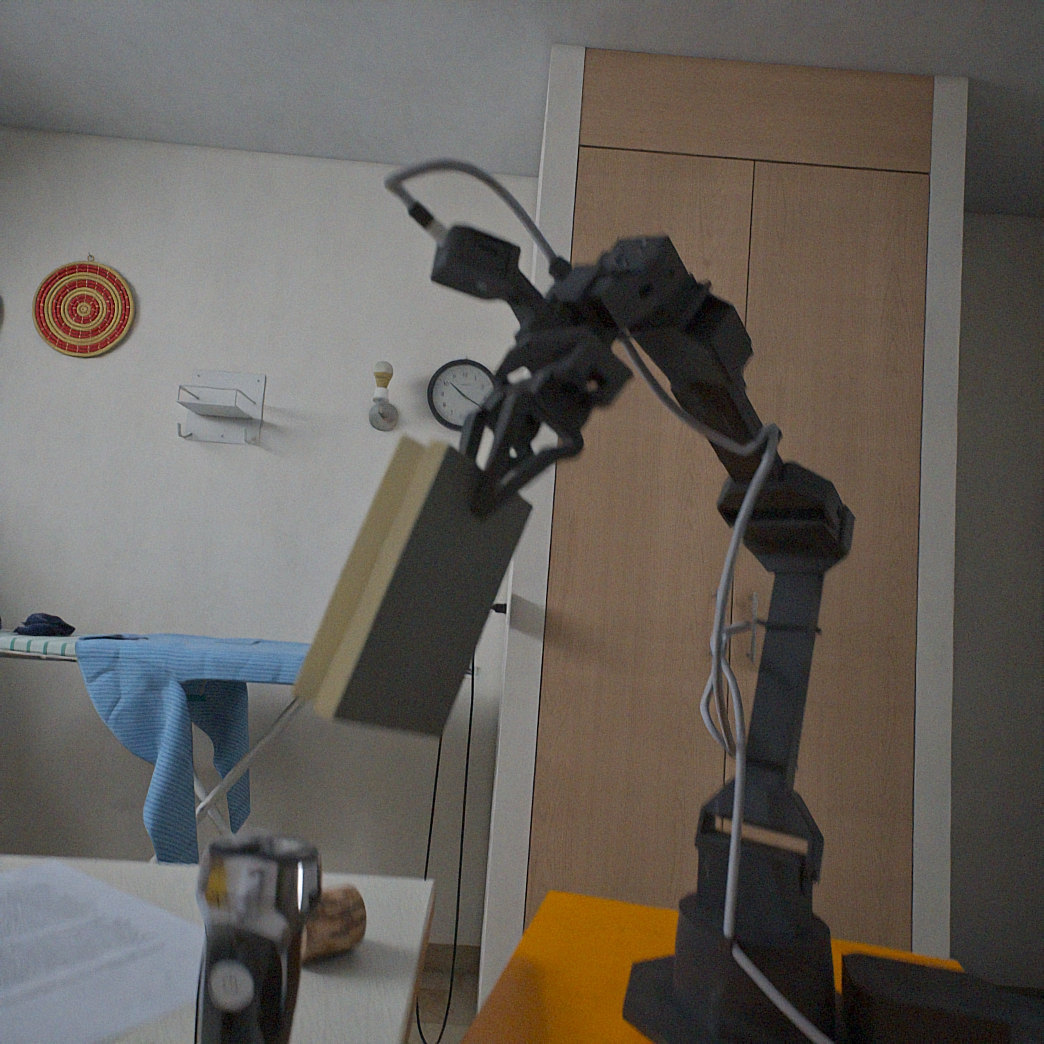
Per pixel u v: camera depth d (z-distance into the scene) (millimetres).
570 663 1768
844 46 1853
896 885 1744
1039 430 2474
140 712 1769
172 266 2441
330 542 2374
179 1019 490
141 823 2281
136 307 2425
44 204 2447
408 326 2446
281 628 2346
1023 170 2295
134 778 2292
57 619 1995
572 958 751
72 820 2277
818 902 1735
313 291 2447
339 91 2152
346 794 2306
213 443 2392
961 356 2490
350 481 2394
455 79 2065
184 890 687
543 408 465
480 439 526
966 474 2454
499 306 2461
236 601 2349
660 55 1915
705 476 1819
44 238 2437
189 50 2040
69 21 1974
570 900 895
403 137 2342
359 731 2324
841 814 1755
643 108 1901
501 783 1738
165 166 2471
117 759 2296
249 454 2393
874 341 1862
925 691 1786
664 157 1890
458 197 2491
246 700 2172
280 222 2465
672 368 591
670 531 1804
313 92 2166
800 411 1840
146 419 2393
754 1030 607
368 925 641
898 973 652
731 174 1891
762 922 651
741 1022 610
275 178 2478
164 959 562
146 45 2036
